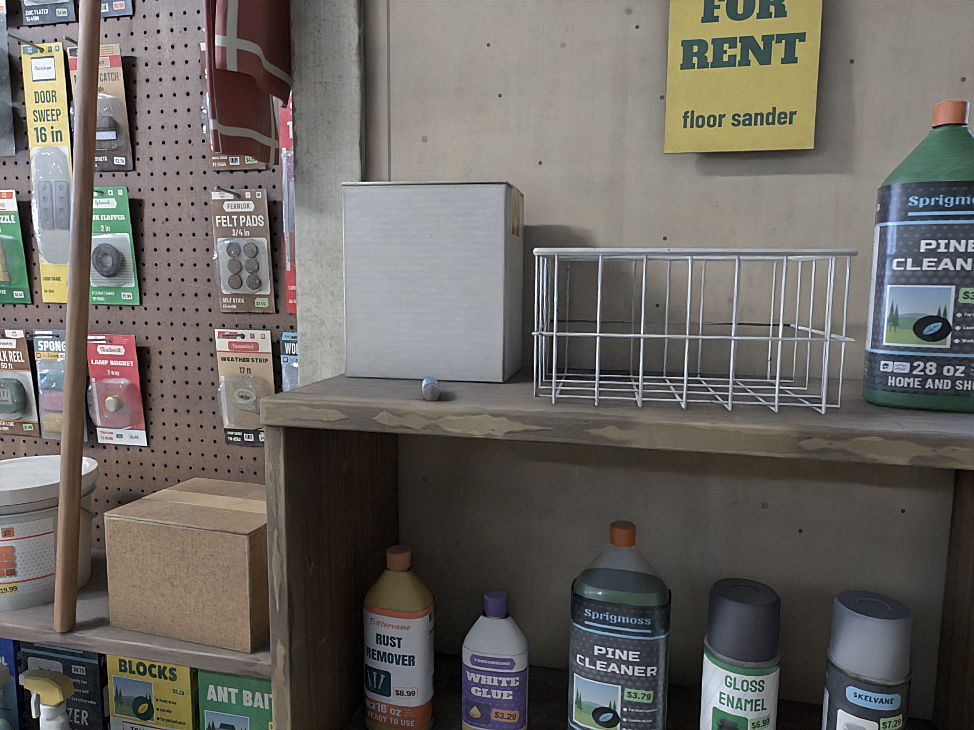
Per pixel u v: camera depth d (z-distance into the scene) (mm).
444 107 828
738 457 796
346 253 715
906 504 761
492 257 686
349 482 746
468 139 825
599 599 660
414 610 717
